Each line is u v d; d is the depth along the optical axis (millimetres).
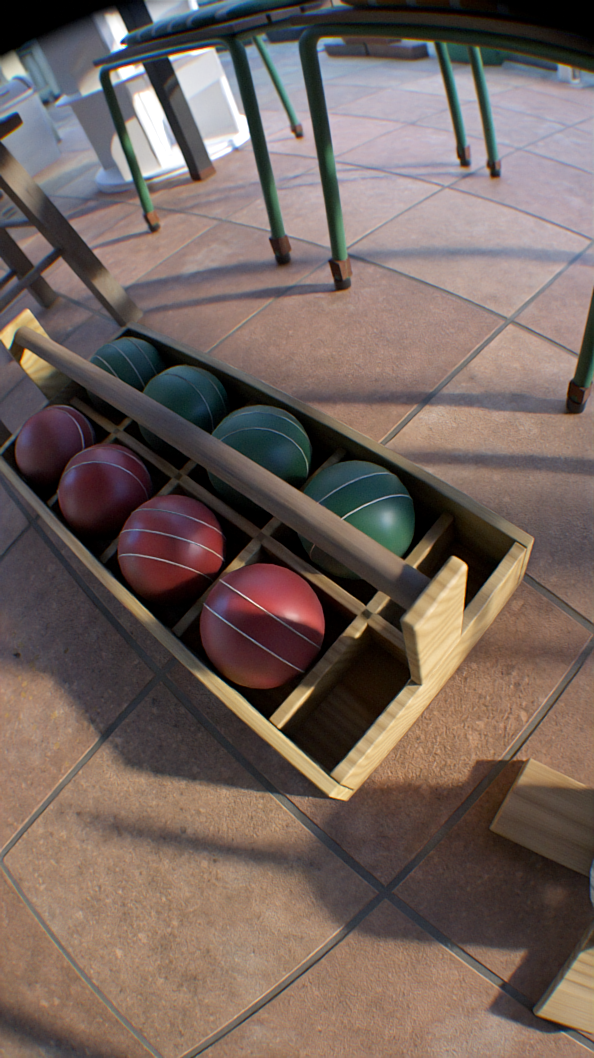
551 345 635
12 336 554
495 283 699
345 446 549
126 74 799
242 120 1130
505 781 464
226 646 451
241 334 748
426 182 854
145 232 966
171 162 1068
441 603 318
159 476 636
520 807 436
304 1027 405
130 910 480
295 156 1002
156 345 671
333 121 1080
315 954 436
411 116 1031
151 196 1055
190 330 778
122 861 502
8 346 559
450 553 544
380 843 466
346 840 473
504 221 762
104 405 645
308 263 791
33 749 569
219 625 453
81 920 483
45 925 487
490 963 400
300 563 516
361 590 548
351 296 737
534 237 733
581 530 536
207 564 516
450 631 385
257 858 481
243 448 516
